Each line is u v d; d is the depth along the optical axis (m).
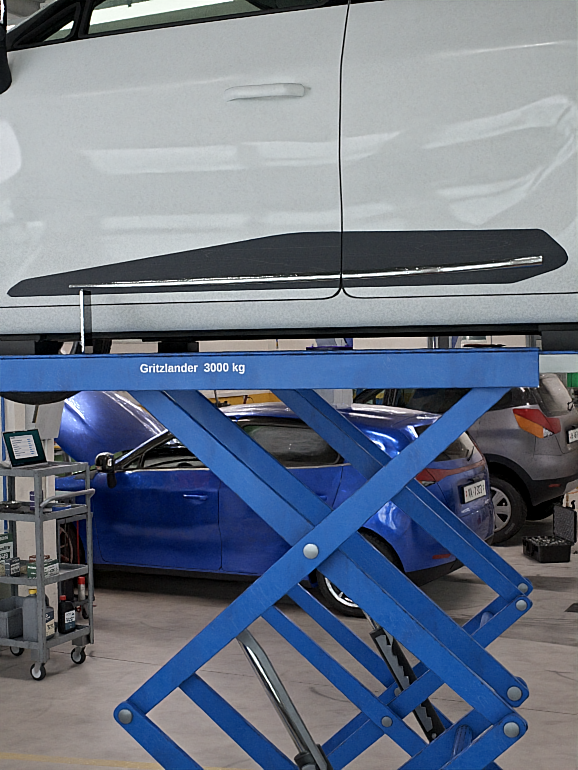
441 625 3.159
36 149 3.068
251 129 2.944
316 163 2.916
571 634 7.435
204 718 5.860
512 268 2.842
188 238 3.038
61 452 12.292
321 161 2.913
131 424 9.993
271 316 2.999
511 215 2.863
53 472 6.594
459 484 8.247
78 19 3.140
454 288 2.886
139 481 8.755
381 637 4.416
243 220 3.001
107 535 8.882
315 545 2.888
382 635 4.422
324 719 5.816
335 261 2.951
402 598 3.179
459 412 2.806
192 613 8.233
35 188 3.087
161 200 3.032
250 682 6.492
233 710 3.368
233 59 2.972
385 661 4.458
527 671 6.607
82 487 8.971
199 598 8.732
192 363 2.868
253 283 2.986
